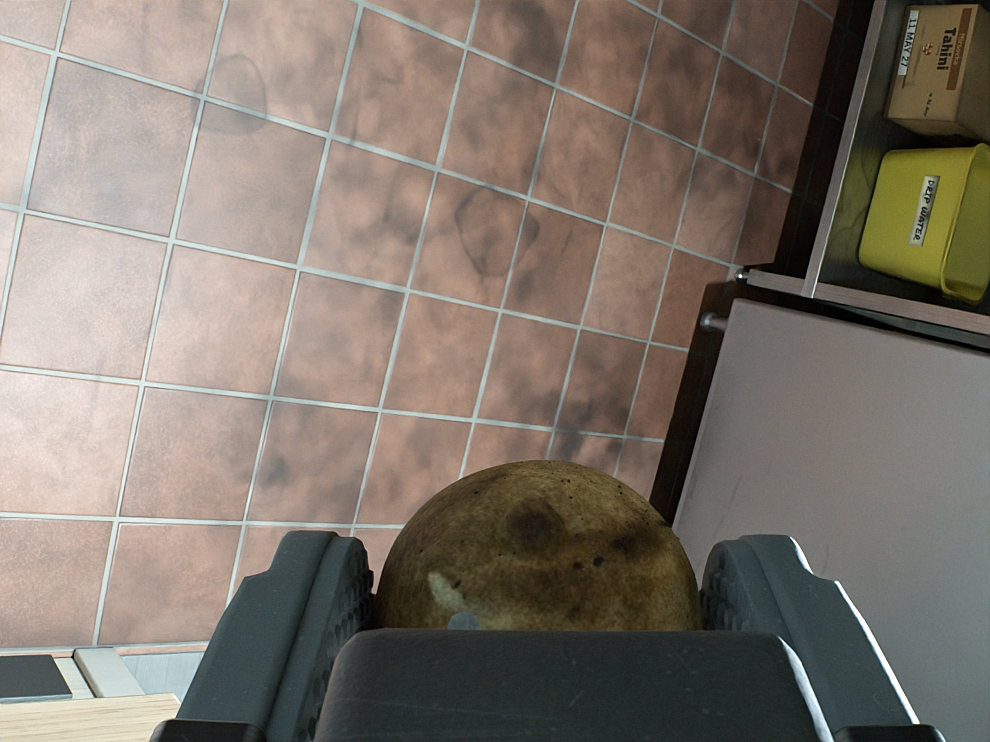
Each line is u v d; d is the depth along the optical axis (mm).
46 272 1209
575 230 1780
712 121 1951
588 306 1847
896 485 1582
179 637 1454
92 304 1257
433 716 55
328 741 54
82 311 1251
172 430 1371
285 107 1366
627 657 61
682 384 2084
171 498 1394
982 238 2002
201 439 1404
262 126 1352
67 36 1155
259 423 1460
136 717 527
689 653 61
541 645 62
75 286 1237
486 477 133
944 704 1469
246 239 1378
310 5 1352
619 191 1829
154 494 1376
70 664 1326
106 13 1178
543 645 62
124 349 1300
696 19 1854
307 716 99
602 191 1799
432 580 119
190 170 1301
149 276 1299
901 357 1603
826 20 2117
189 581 1443
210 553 1456
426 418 1663
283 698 98
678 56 1844
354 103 1435
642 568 122
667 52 1823
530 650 61
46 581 1300
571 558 119
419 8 1465
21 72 1132
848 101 2240
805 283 1968
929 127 1960
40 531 1280
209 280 1356
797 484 1726
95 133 1207
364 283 1523
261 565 1520
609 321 1893
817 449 1704
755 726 55
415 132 1515
